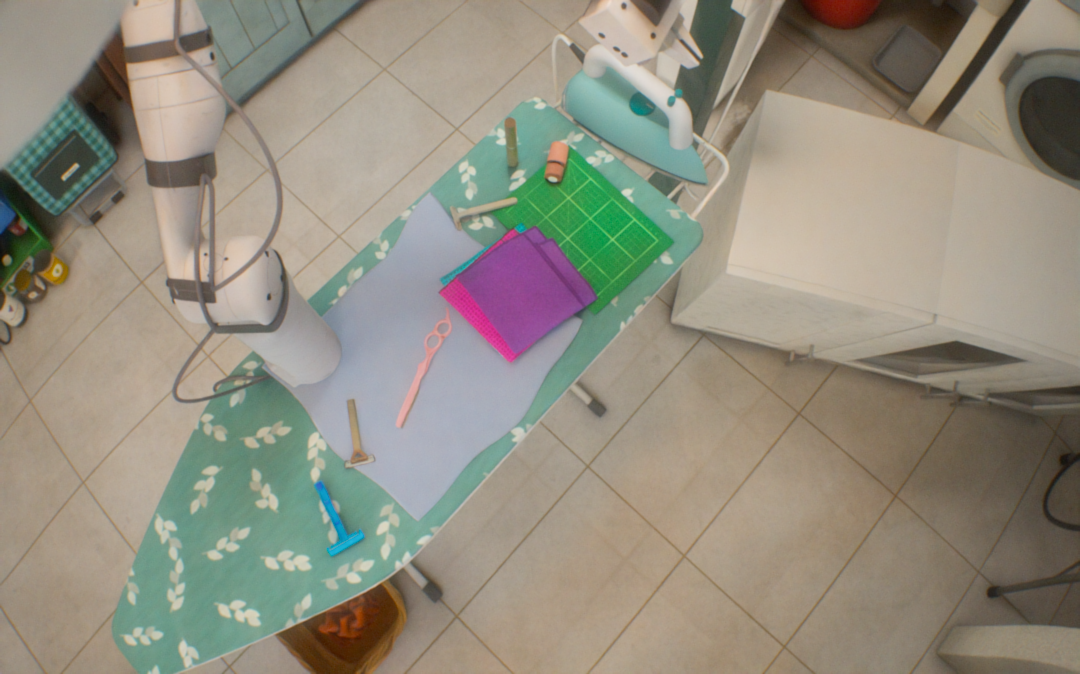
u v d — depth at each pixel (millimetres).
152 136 666
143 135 672
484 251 1095
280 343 867
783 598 1779
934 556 1803
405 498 983
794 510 1848
